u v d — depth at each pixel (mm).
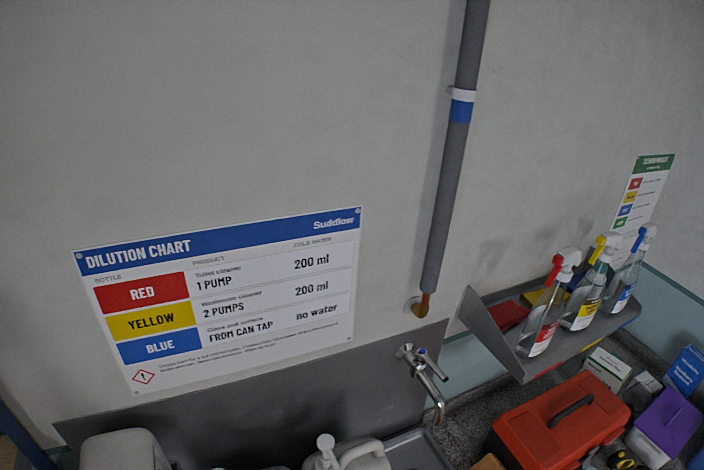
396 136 560
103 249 437
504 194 738
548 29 585
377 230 634
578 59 651
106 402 550
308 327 671
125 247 451
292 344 674
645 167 981
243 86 428
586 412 925
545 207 828
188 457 703
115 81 359
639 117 847
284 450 839
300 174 521
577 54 644
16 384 456
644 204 1095
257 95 441
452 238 730
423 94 544
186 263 503
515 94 624
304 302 637
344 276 649
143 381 563
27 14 284
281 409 753
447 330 887
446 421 1085
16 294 404
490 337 777
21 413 480
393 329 788
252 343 630
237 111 439
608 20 637
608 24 642
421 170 613
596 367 1117
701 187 1063
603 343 1409
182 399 618
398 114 543
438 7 484
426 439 1016
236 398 677
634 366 1299
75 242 417
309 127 492
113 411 561
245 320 599
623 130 837
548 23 579
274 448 816
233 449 753
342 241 610
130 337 514
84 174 387
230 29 389
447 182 588
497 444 924
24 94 317
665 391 1060
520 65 597
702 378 1019
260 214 522
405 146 576
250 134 461
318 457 702
